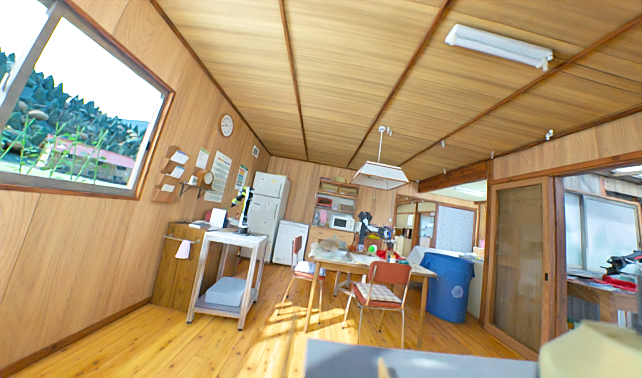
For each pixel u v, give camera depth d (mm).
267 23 1044
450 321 1921
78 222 839
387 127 2027
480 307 1995
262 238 1574
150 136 1176
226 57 1363
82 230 860
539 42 853
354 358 300
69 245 814
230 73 1545
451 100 1405
